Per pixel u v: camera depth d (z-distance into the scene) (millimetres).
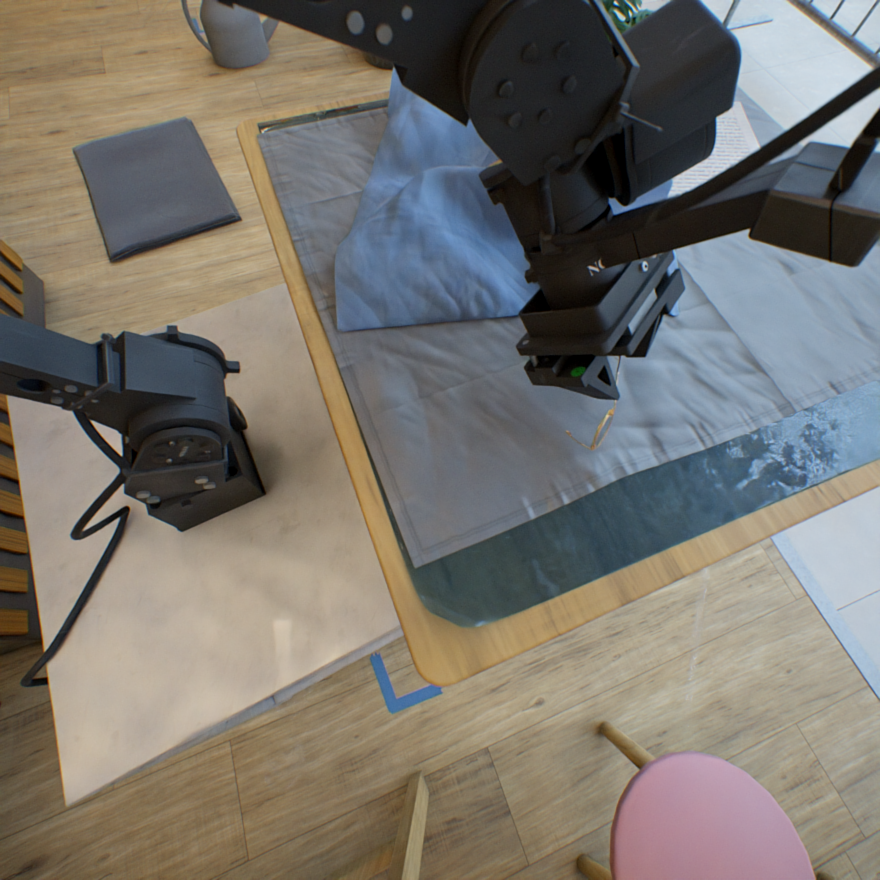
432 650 297
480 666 294
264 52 1797
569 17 167
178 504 414
